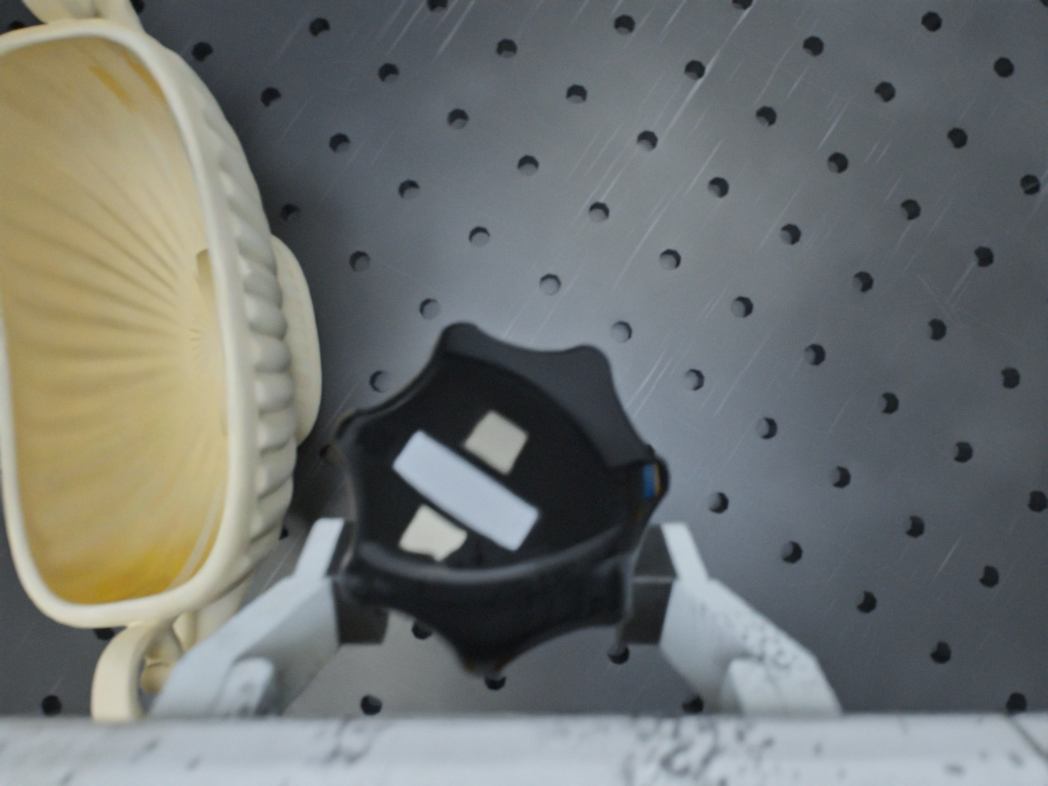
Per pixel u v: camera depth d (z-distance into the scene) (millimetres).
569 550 91
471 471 89
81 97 265
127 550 262
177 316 311
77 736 69
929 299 344
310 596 99
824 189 347
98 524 258
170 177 298
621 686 335
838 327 343
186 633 246
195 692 82
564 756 69
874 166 347
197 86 245
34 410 240
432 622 90
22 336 241
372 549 89
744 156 348
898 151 348
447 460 89
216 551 213
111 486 268
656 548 113
